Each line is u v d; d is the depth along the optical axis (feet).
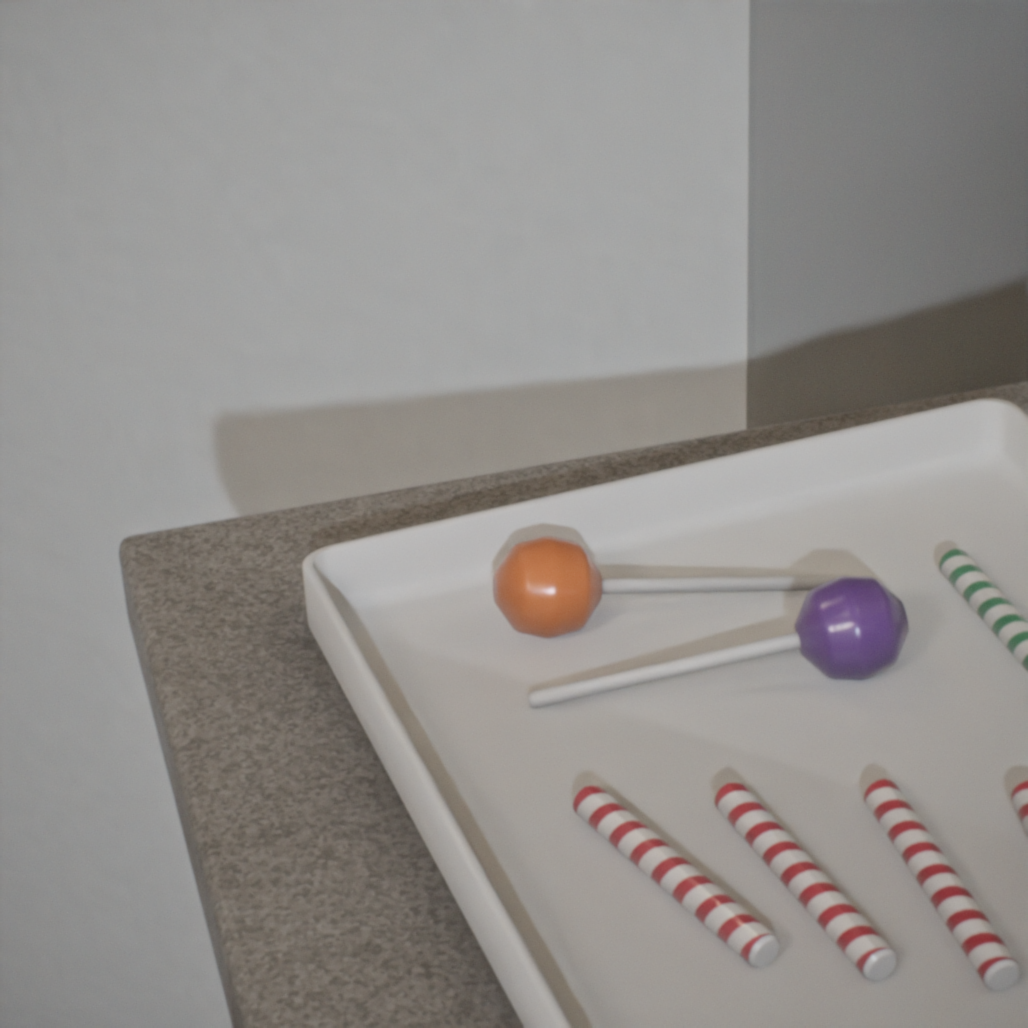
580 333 3.404
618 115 3.208
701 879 1.817
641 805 1.932
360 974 1.806
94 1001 4.724
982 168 3.919
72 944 4.672
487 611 2.159
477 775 1.970
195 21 3.481
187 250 3.693
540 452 3.539
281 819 1.955
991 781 1.939
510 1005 1.773
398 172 3.429
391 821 1.948
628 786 1.952
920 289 3.803
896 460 2.301
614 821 1.879
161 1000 4.615
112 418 3.944
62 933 4.671
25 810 4.547
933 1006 1.737
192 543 2.291
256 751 2.029
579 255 3.343
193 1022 4.598
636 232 3.280
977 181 3.913
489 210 3.382
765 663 2.079
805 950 1.789
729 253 3.223
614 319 3.365
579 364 3.430
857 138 3.442
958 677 2.053
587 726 2.018
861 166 3.478
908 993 1.748
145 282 3.767
